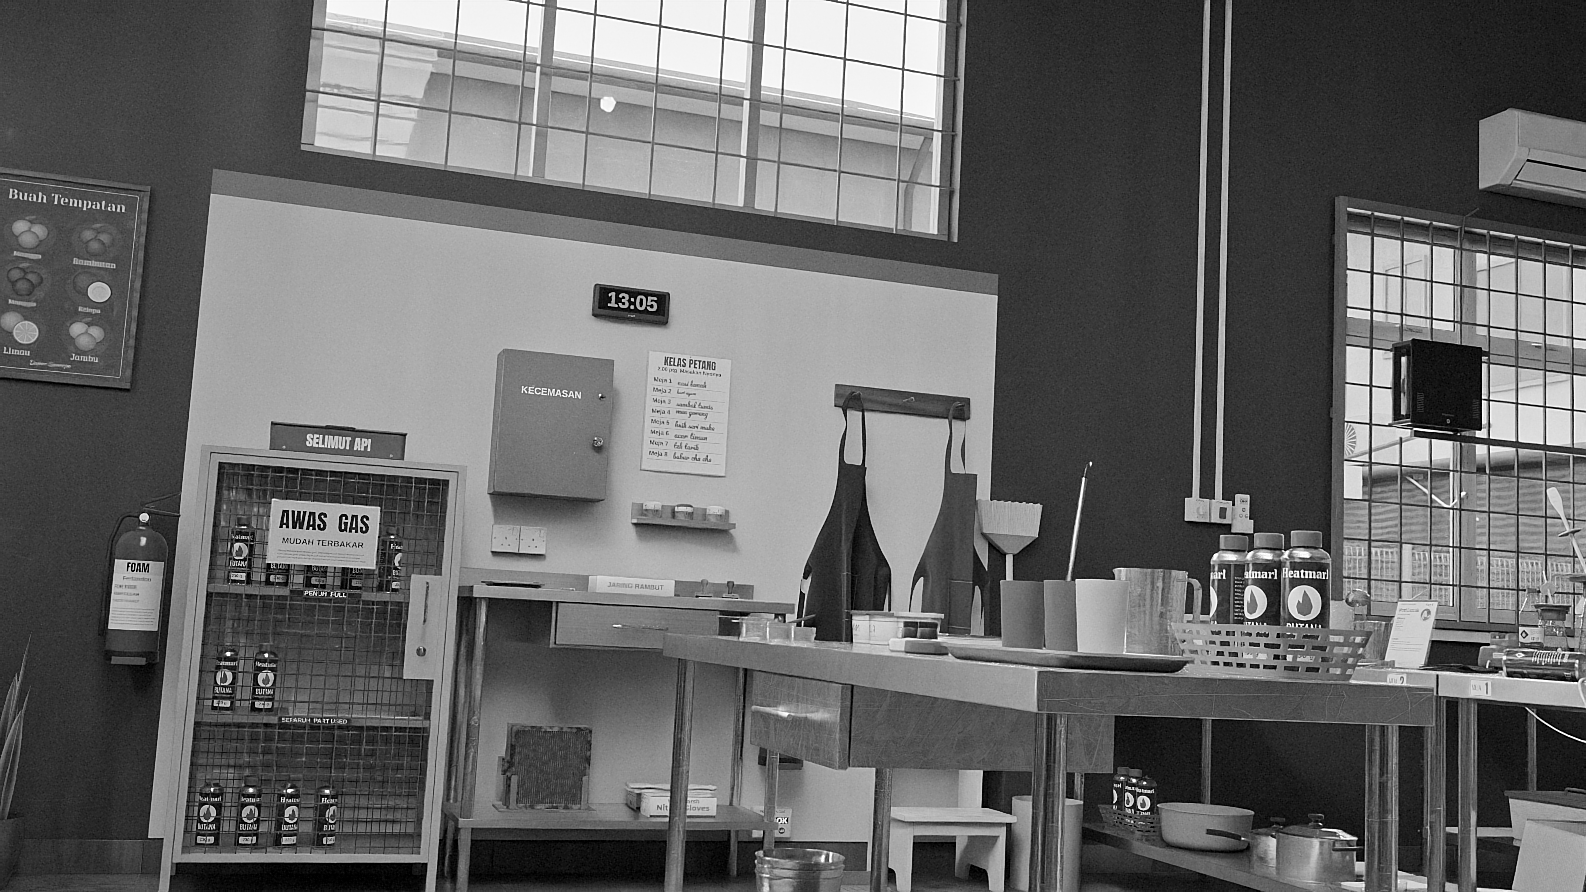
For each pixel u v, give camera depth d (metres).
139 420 4.671
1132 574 2.476
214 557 4.704
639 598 4.664
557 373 4.949
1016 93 5.762
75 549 4.582
